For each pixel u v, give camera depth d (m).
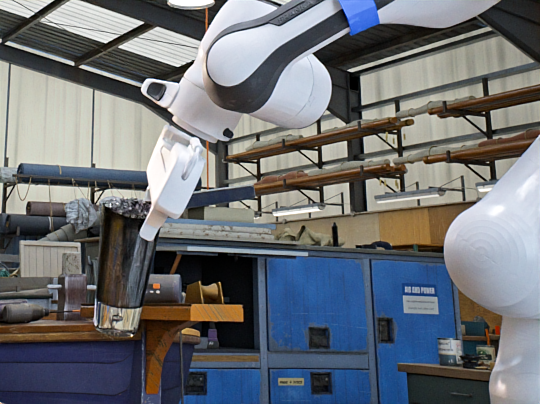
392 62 15.369
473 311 13.260
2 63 18.445
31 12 16.930
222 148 19.604
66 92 18.803
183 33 15.205
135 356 3.340
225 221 7.473
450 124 14.374
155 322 3.267
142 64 18.379
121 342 3.386
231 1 1.349
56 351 3.491
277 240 7.416
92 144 18.589
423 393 5.424
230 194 7.541
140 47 17.550
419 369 5.447
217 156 19.486
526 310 1.039
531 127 12.894
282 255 6.931
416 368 5.468
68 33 17.560
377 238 15.084
